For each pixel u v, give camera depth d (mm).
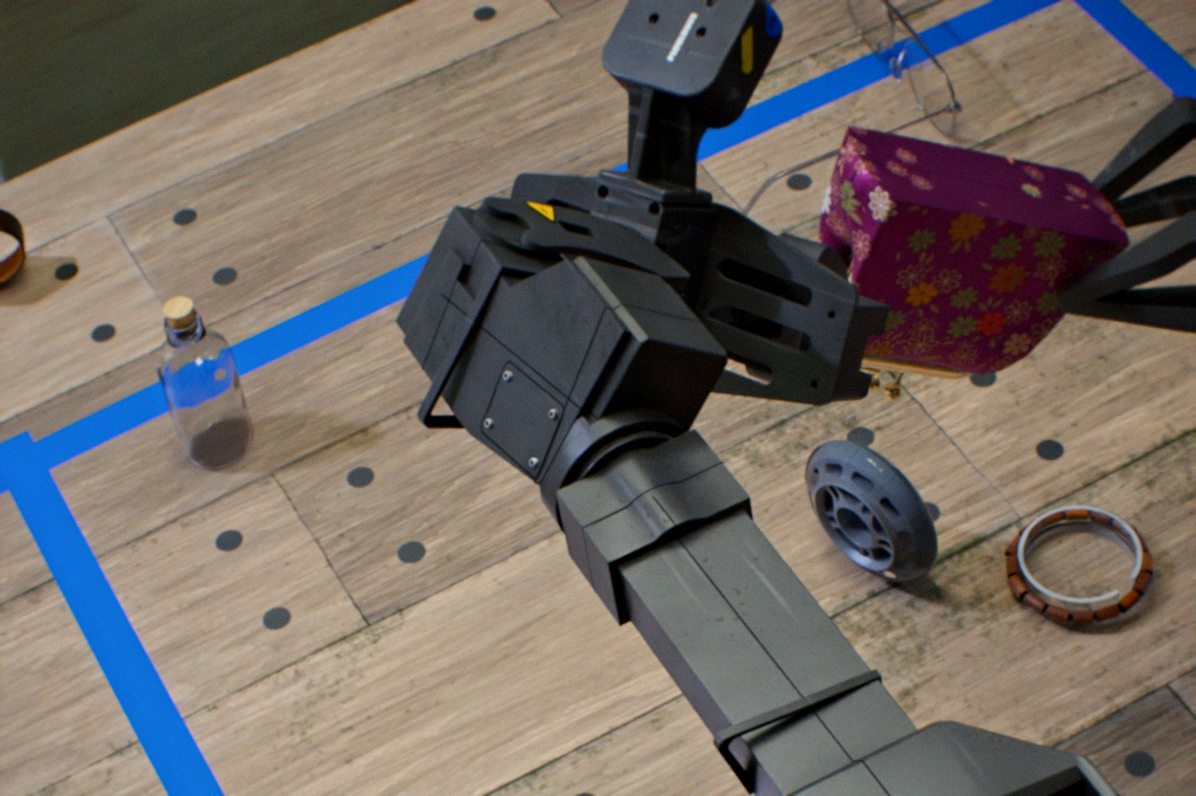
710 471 755
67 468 1388
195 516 1357
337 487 1358
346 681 1280
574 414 765
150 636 1310
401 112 1537
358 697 1273
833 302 883
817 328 888
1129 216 1092
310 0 1666
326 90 1558
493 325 800
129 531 1355
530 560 1315
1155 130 1071
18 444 1402
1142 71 1498
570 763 1237
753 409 1362
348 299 1443
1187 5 1532
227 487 1367
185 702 1282
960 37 1530
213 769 1256
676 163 887
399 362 1409
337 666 1286
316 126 1538
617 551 739
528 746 1245
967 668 1247
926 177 1024
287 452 1377
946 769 670
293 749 1258
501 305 798
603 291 766
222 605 1318
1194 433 1323
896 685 1245
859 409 1355
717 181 1472
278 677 1286
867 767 673
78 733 1277
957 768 669
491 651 1282
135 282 1471
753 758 691
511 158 1501
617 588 746
